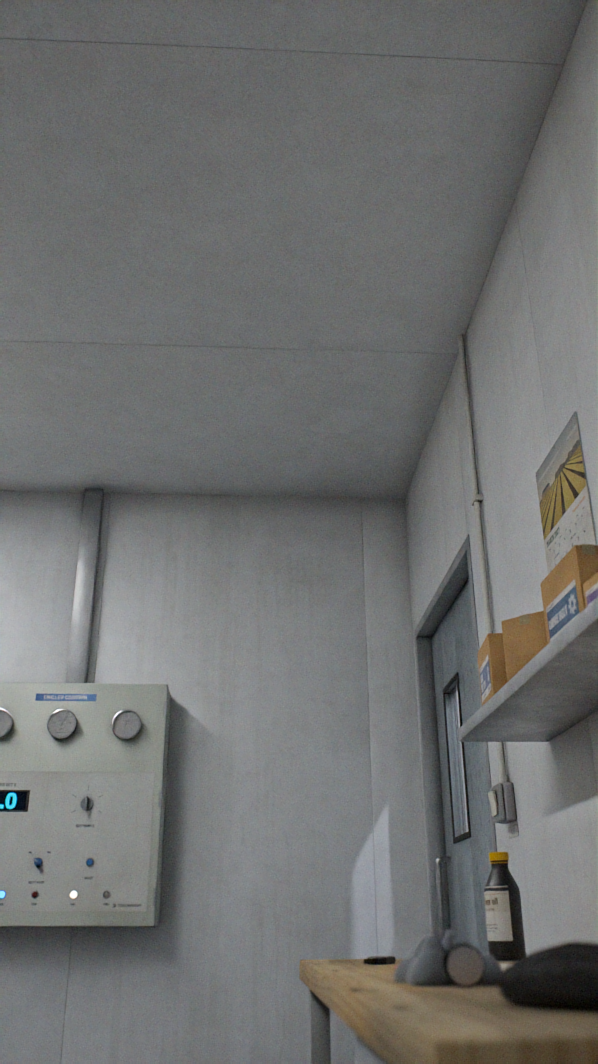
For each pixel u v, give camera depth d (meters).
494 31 2.015
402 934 3.444
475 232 2.605
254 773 3.663
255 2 1.949
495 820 2.417
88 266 2.728
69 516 4.088
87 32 2.011
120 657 3.831
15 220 2.547
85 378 3.283
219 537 4.088
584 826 1.888
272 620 3.939
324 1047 1.792
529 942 2.238
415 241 2.638
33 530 4.049
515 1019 0.642
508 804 2.376
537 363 2.265
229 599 3.967
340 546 4.104
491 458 2.692
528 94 2.170
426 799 3.578
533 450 2.286
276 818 3.595
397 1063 0.657
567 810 1.991
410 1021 0.637
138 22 1.990
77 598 3.866
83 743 3.477
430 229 2.593
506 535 2.517
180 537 4.077
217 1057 3.237
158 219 2.549
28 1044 3.218
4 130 2.258
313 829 3.586
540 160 2.264
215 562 4.036
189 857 3.515
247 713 3.763
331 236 2.617
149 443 3.726
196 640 3.881
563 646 1.410
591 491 1.886
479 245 2.655
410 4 1.955
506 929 1.731
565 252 2.070
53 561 3.993
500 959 1.716
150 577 3.989
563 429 2.052
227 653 3.865
